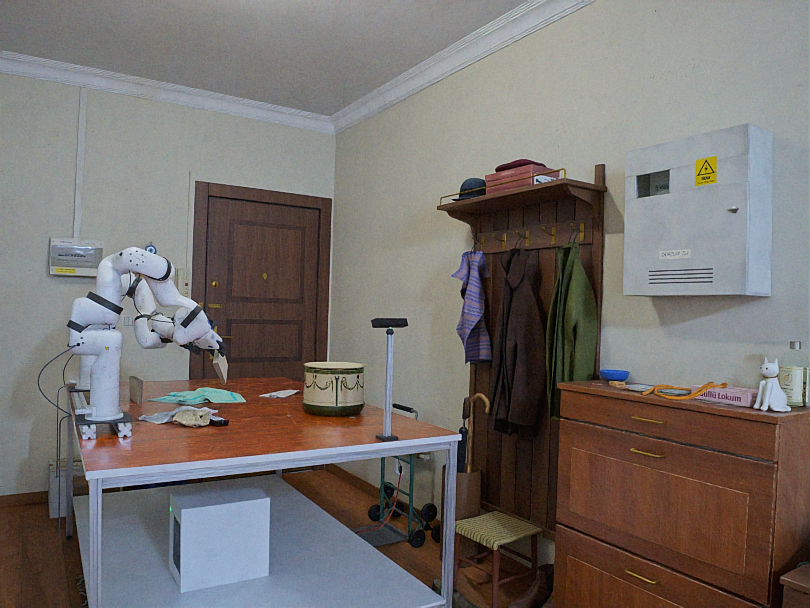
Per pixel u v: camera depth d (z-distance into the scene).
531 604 2.531
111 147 3.899
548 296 2.778
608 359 2.495
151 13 3.004
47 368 3.716
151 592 2.160
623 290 2.243
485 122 3.213
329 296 4.782
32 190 3.655
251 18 3.051
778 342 1.915
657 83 2.320
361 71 3.727
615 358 2.465
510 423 2.797
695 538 1.818
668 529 1.898
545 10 2.794
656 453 1.950
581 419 2.223
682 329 2.211
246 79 3.901
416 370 3.719
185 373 4.183
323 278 4.735
